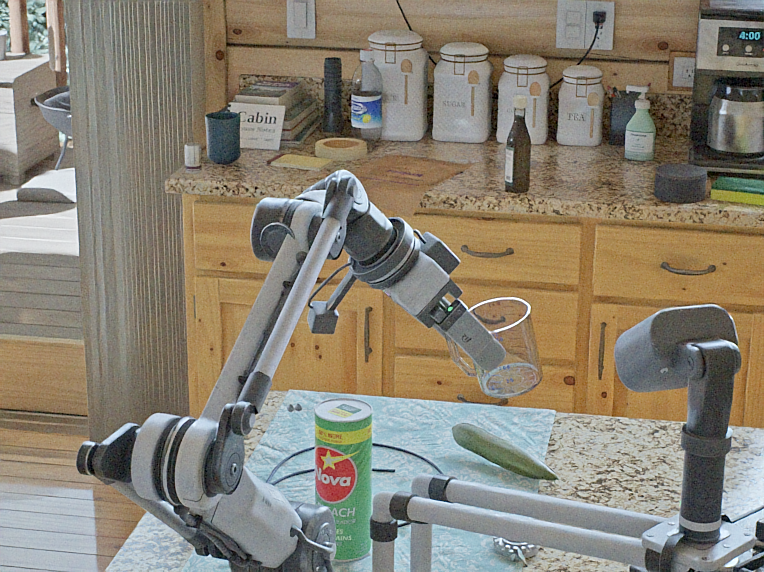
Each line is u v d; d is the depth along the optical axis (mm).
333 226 1349
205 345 3593
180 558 1878
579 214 3309
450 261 1546
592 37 3815
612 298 3413
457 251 3418
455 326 1526
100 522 3922
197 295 3557
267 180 3441
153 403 4213
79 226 4072
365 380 3552
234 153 3551
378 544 1282
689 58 3792
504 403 3507
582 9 3799
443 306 1522
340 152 3595
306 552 1429
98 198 4055
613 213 3295
